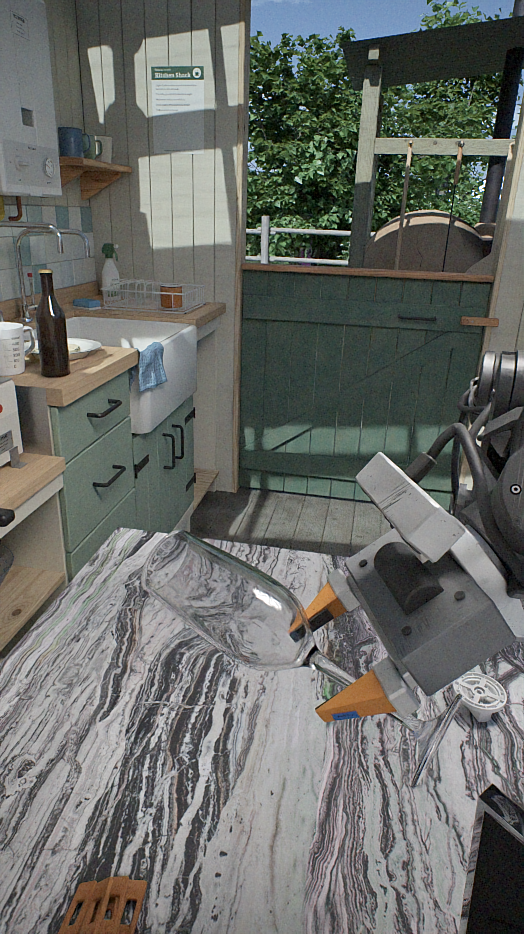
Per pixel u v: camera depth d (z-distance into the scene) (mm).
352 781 618
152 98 2324
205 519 2636
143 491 1886
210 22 2191
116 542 1044
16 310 2070
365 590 389
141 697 715
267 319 2560
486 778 626
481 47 3280
